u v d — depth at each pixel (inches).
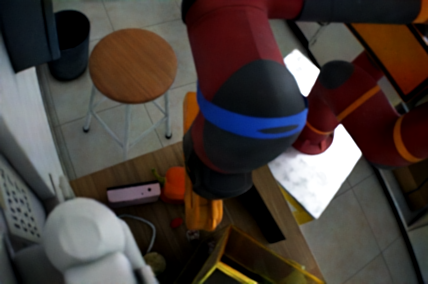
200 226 18.31
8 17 18.03
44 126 45.93
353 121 29.37
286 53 85.33
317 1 13.64
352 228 70.80
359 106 28.68
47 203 18.98
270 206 29.83
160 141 67.76
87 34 64.31
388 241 71.84
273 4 13.70
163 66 45.71
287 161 41.07
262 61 11.60
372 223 72.60
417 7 14.32
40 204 18.03
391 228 73.43
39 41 21.99
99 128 65.49
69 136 63.24
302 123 11.87
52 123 63.26
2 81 16.59
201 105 12.79
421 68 25.25
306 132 40.71
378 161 28.79
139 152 65.75
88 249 6.70
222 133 11.90
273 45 12.46
